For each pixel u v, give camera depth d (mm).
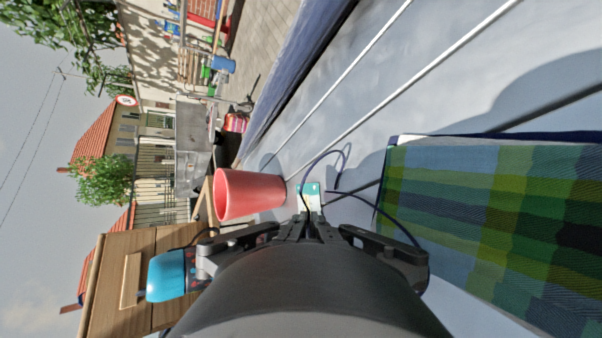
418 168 133
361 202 187
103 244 466
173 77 5054
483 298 110
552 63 93
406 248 104
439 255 123
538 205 89
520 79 101
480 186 106
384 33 167
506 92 106
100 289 418
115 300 418
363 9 186
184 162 2505
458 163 114
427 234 128
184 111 2626
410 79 149
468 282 114
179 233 549
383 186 155
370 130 179
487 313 112
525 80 100
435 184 124
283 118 321
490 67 111
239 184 259
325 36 208
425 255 96
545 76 95
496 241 100
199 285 239
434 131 135
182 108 2644
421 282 96
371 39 178
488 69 112
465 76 120
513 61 103
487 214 103
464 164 111
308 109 261
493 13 110
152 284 216
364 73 185
